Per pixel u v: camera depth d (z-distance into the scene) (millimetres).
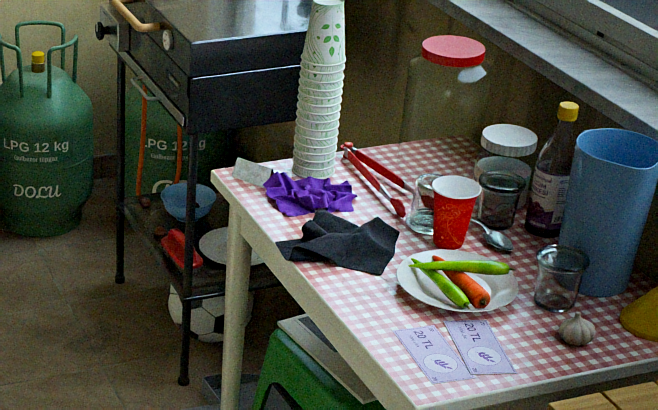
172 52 2750
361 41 3001
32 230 3714
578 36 2375
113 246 3681
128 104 3596
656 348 1954
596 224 2010
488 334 1982
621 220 1988
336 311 2037
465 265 2058
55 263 3599
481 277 2115
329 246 2156
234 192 2377
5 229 3762
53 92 3526
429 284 2098
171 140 3541
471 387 1867
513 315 2029
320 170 2411
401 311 2038
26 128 3511
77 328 3323
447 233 2182
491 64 2514
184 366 3084
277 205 2335
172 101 2808
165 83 2825
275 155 3578
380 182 2414
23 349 3242
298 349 2510
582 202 2013
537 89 2385
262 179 2394
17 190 3617
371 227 2211
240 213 2346
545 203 2205
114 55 3850
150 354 3226
